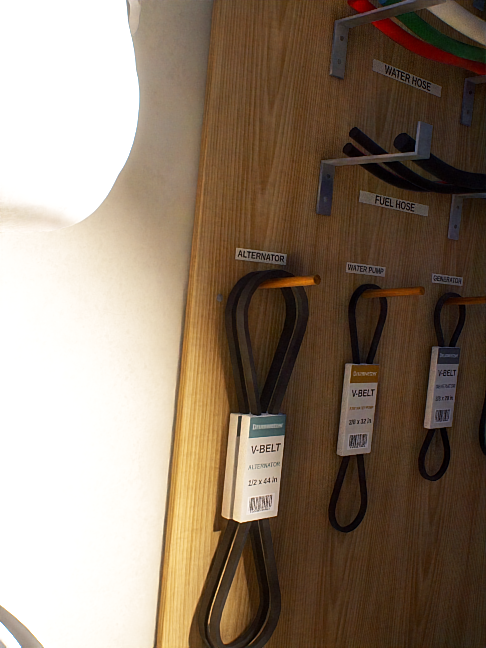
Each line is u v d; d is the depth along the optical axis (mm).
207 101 852
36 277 751
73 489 804
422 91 1091
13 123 182
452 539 1273
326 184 977
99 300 800
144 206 824
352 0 926
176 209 852
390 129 1054
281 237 941
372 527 1126
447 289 1185
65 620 815
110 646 857
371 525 1124
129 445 845
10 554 765
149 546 878
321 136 967
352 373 1030
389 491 1143
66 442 793
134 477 854
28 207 201
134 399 842
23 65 179
